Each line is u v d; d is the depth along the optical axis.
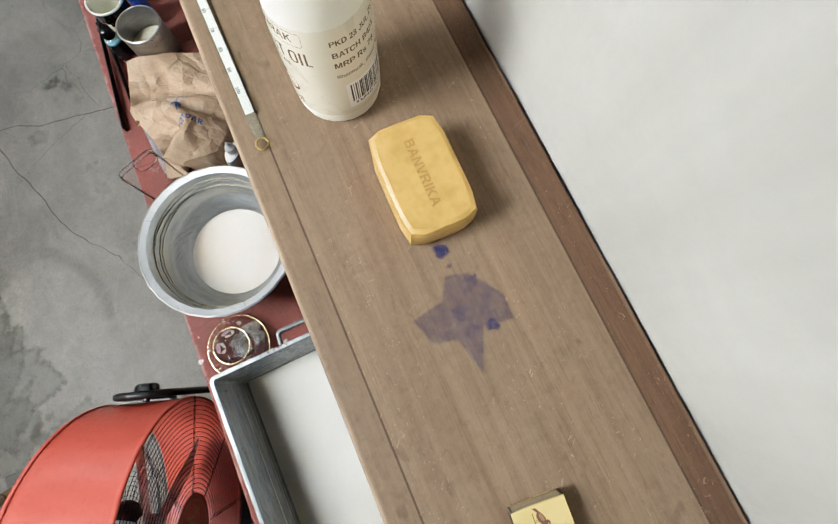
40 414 1.565
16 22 1.897
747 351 0.230
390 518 0.288
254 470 0.739
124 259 1.682
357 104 0.329
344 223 0.330
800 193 0.169
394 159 0.308
